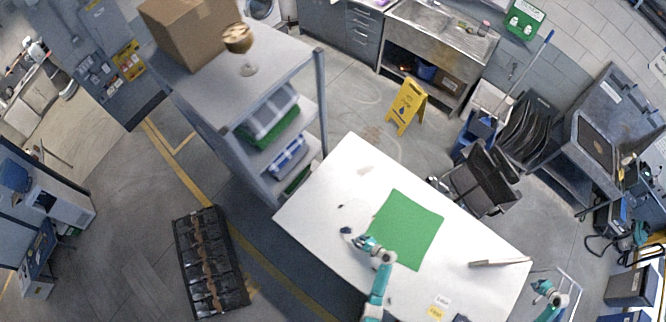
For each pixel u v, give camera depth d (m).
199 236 2.046
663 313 1.492
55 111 3.080
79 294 1.772
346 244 1.320
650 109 1.088
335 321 1.858
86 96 3.148
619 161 1.663
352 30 2.735
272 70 0.888
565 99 1.952
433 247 1.296
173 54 0.889
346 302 1.930
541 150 2.108
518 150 2.400
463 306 1.137
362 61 3.129
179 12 0.709
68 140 2.741
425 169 2.460
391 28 2.325
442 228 1.341
